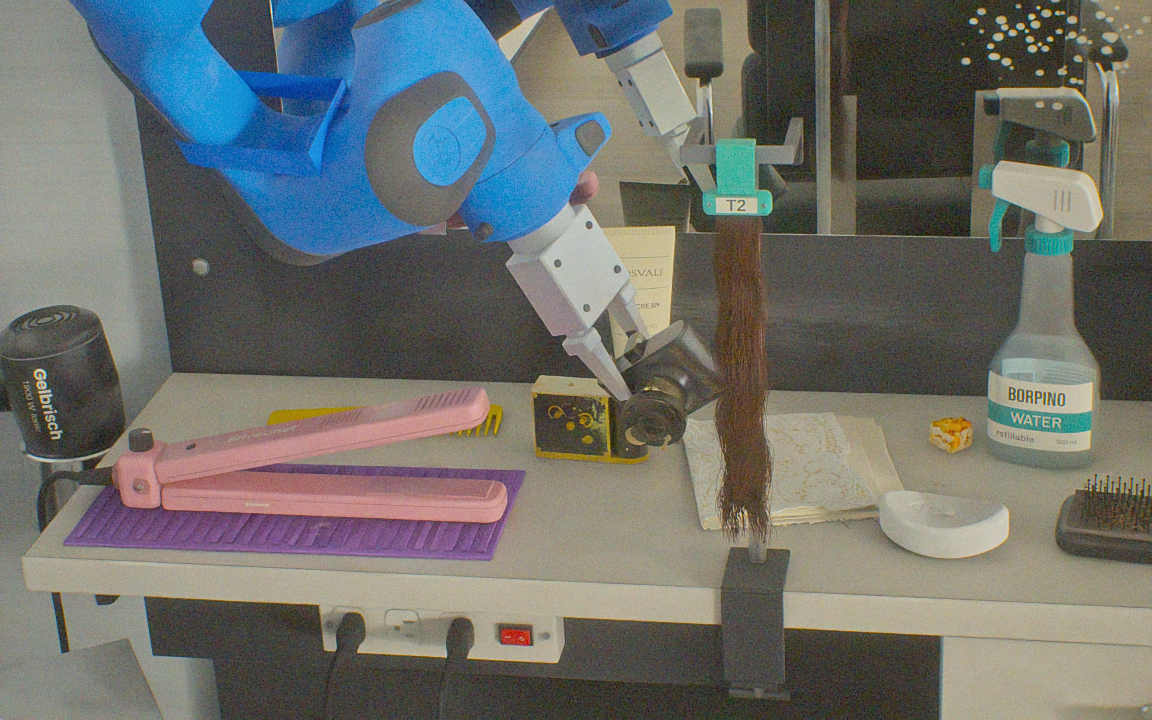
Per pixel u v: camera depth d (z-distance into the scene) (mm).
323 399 1898
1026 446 1711
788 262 1822
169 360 1997
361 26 1514
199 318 1942
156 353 1997
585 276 1608
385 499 1679
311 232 1518
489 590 1610
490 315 1890
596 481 1735
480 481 1690
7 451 2069
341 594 1634
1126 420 1783
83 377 1834
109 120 1909
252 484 1709
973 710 1587
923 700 1970
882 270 1810
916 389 1848
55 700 1681
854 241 1804
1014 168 1651
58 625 1801
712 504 1670
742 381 1466
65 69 1897
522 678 2037
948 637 1566
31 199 1955
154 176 1893
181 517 1707
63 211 1954
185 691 2147
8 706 1676
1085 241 1769
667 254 1776
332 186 1478
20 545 2110
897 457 1745
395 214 1465
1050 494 1677
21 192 1954
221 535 1679
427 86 1483
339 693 2081
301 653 1859
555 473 1751
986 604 1542
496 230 1566
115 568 1661
